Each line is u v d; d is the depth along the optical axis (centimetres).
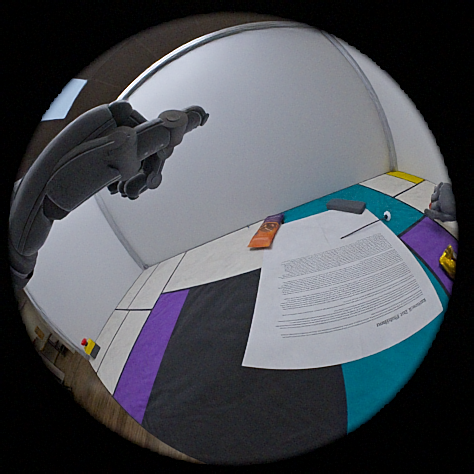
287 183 49.1
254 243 41.6
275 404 8.4
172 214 61.1
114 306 52.4
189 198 56.5
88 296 40.1
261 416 7.2
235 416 8.0
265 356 15.6
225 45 17.7
